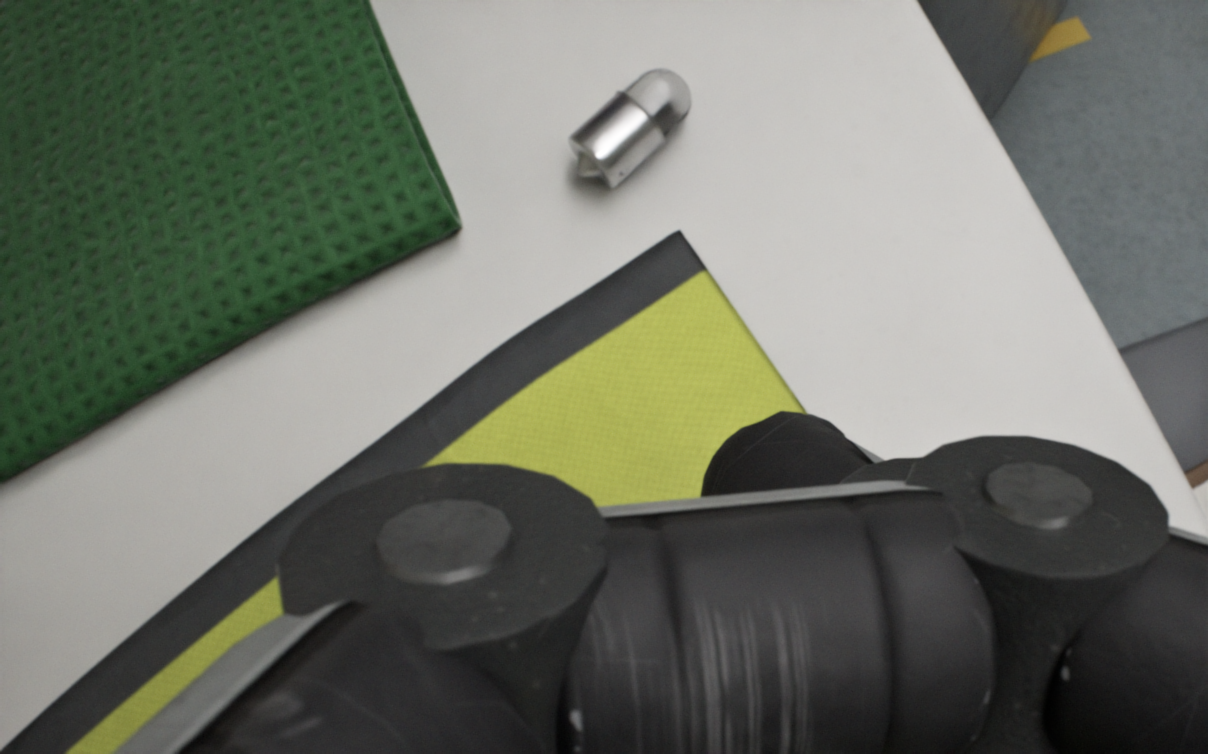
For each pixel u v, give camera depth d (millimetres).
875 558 62
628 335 249
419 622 53
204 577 242
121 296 253
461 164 269
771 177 261
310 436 253
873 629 60
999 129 1083
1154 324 1017
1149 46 1096
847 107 264
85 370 249
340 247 251
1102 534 64
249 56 270
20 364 252
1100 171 1062
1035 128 1080
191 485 252
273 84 267
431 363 255
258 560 242
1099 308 1025
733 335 248
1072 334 245
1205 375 532
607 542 60
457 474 65
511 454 244
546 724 57
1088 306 247
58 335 252
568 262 259
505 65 276
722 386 245
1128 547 63
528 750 53
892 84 265
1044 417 240
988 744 68
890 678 61
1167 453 236
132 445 257
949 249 252
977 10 855
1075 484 68
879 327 249
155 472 254
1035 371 243
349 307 261
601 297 253
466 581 56
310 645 50
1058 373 242
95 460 256
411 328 258
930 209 255
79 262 259
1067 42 1104
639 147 253
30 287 258
